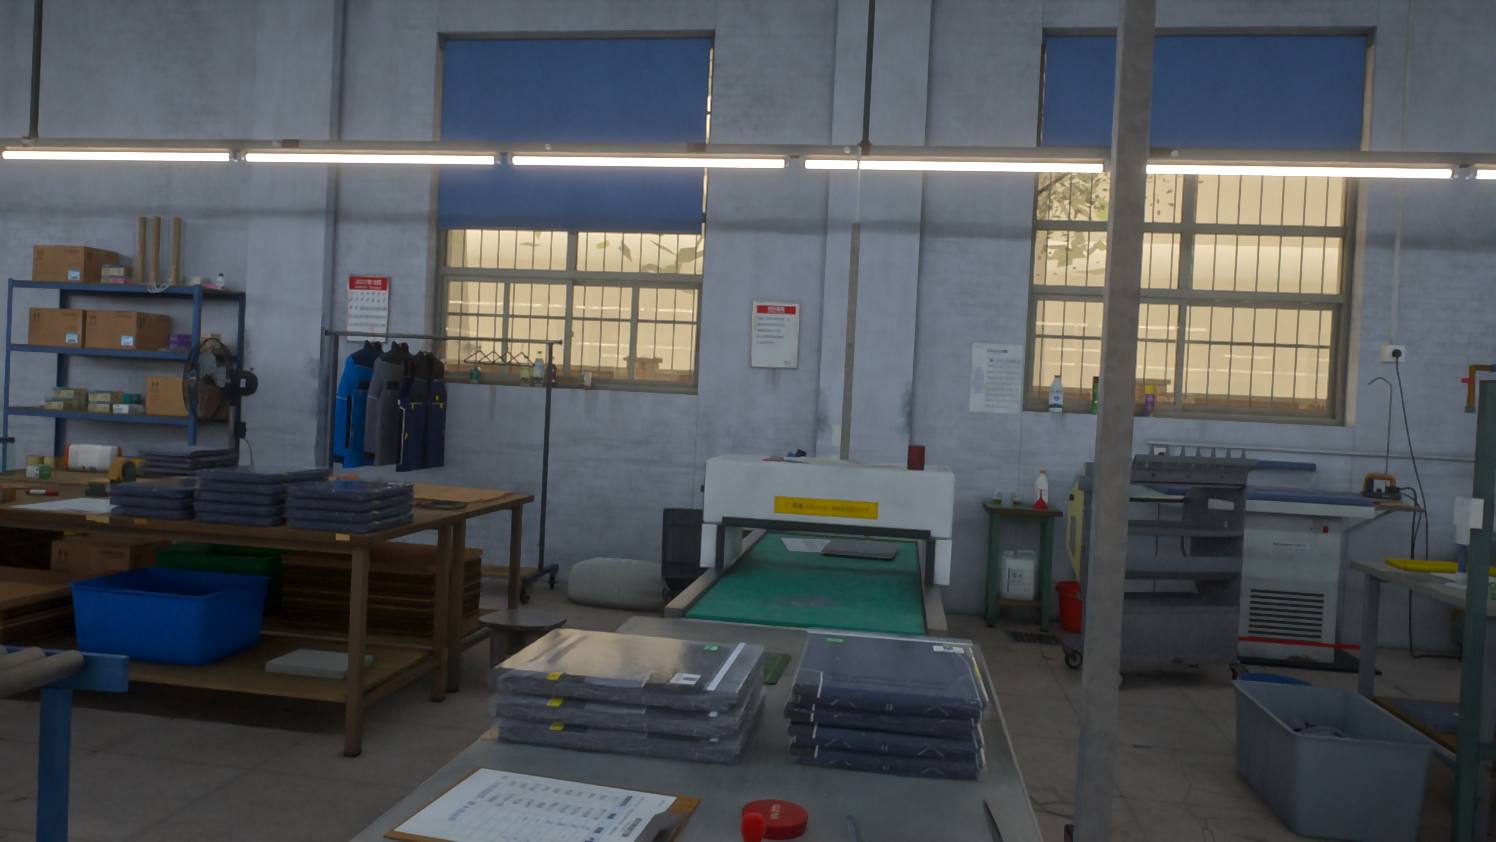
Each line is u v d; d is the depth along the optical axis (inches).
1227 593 190.24
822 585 111.27
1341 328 234.32
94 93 276.77
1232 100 233.71
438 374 248.28
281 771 126.41
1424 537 226.50
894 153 160.94
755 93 248.71
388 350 264.22
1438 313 225.58
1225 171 154.05
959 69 241.13
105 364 277.08
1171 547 234.86
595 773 54.74
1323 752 120.60
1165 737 156.80
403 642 163.48
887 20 238.95
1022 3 238.73
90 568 180.40
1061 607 230.17
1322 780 120.85
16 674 74.96
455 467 261.71
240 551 190.34
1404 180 208.18
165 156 181.47
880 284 239.84
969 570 241.98
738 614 94.47
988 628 228.39
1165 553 235.08
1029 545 239.78
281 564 169.33
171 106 273.19
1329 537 206.15
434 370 246.02
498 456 259.88
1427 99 225.46
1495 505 116.10
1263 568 208.16
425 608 165.83
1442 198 225.21
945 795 54.03
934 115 242.14
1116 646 45.55
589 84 257.27
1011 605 240.62
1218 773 141.94
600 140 256.98
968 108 240.90
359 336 265.12
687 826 48.60
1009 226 239.73
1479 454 116.97
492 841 45.67
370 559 169.39
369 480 145.19
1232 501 190.03
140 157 182.34
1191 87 235.06
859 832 48.86
